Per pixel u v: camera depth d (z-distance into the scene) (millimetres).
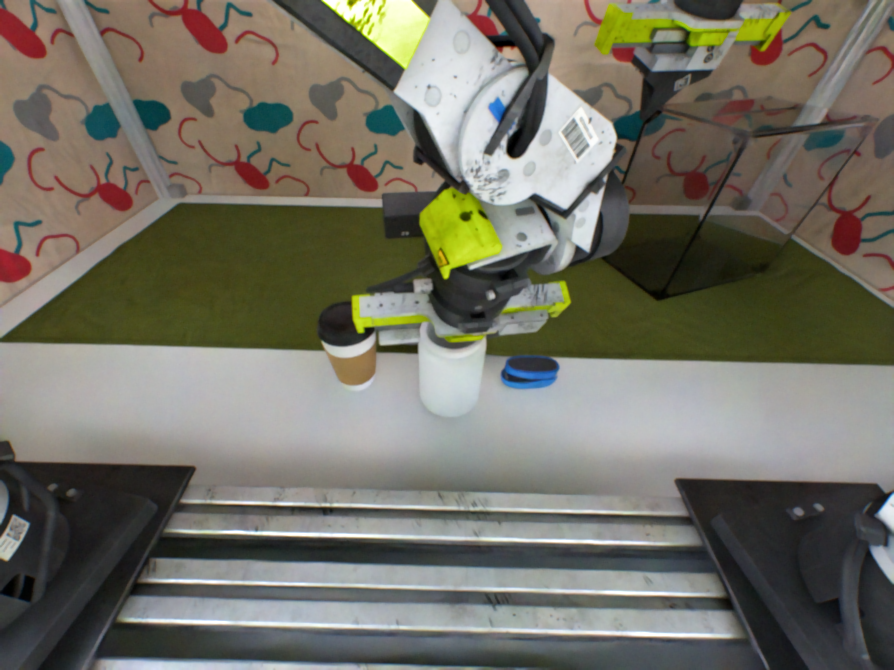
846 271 685
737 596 266
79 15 652
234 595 272
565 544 301
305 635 281
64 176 661
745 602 263
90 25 675
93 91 711
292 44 697
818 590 250
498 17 118
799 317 578
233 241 729
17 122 586
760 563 269
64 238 663
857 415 442
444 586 273
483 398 452
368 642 279
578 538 299
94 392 450
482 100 140
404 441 406
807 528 288
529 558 323
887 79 634
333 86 742
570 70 717
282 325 545
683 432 421
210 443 401
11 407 432
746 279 653
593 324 558
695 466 390
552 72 719
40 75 617
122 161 779
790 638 248
